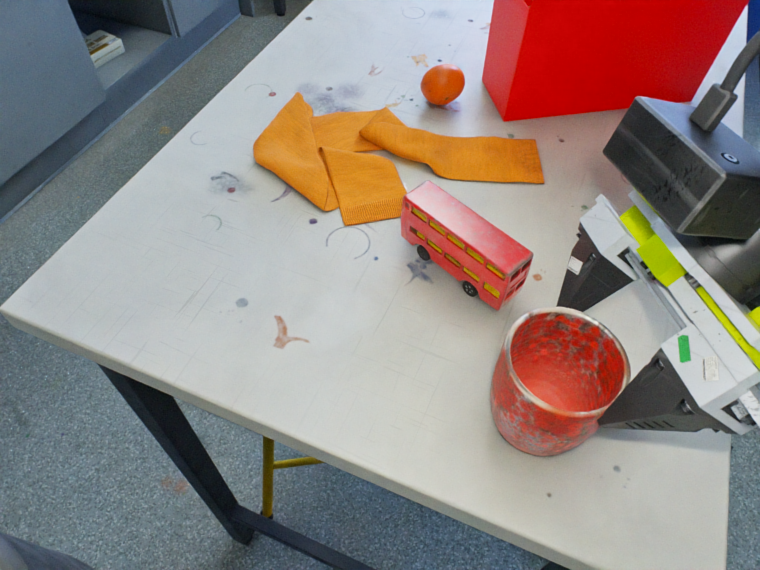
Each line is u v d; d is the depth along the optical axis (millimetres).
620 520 391
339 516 1246
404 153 609
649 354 473
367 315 492
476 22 801
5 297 1589
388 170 599
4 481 1279
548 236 552
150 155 1967
